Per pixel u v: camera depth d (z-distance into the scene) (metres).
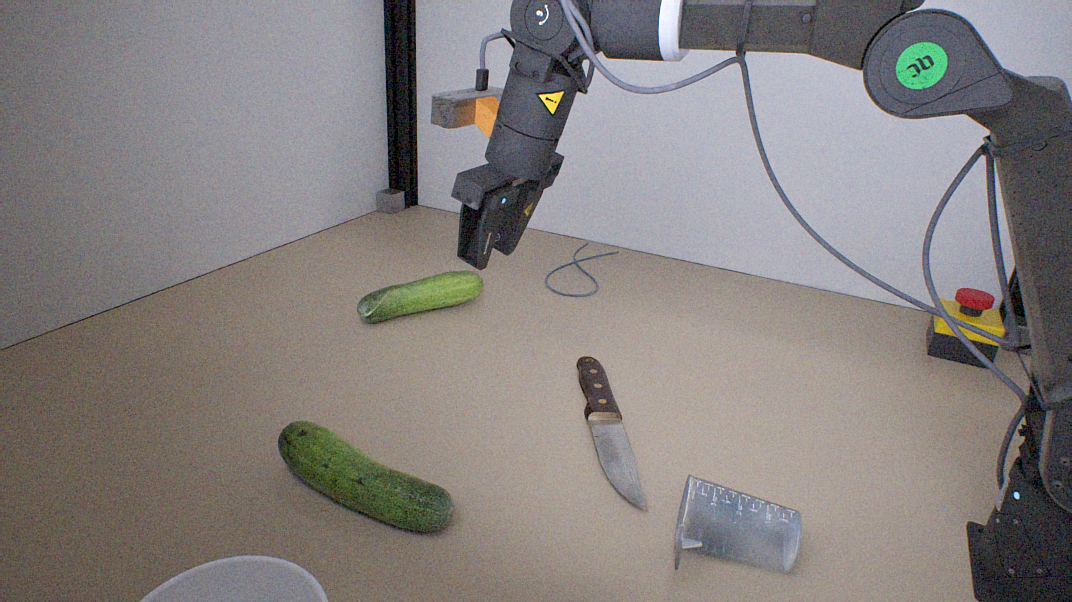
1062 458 0.437
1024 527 0.481
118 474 0.574
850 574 0.513
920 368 0.817
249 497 0.556
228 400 0.682
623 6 0.486
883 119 0.919
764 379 0.774
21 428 0.624
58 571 0.479
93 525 0.520
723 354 0.825
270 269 0.994
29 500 0.541
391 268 1.021
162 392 0.689
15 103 0.707
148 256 0.882
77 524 0.520
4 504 0.535
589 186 1.149
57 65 0.735
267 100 0.995
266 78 0.985
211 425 0.643
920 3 0.430
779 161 0.998
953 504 0.593
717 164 1.040
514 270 1.039
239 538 0.515
